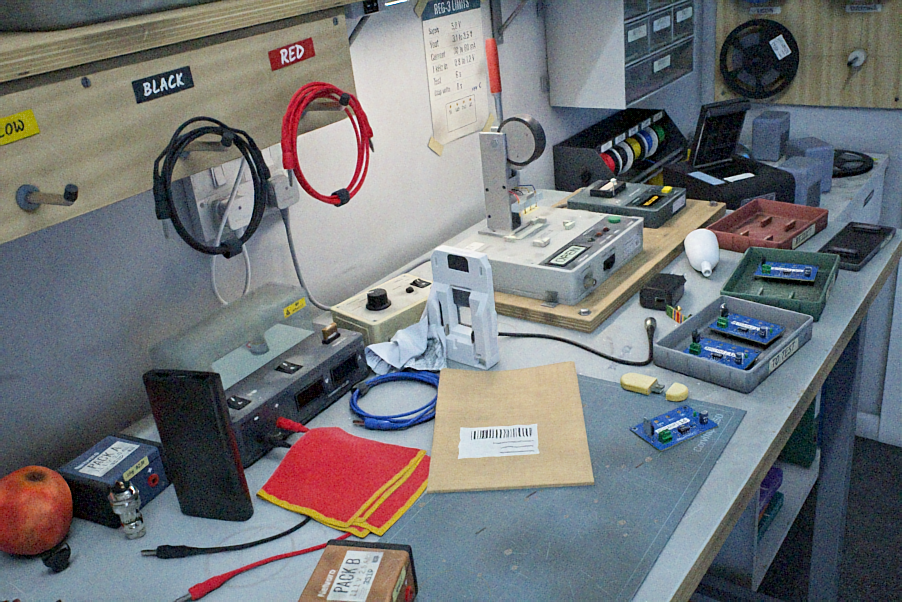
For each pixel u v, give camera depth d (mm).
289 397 879
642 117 1804
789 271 1083
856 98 1932
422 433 872
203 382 715
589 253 1087
